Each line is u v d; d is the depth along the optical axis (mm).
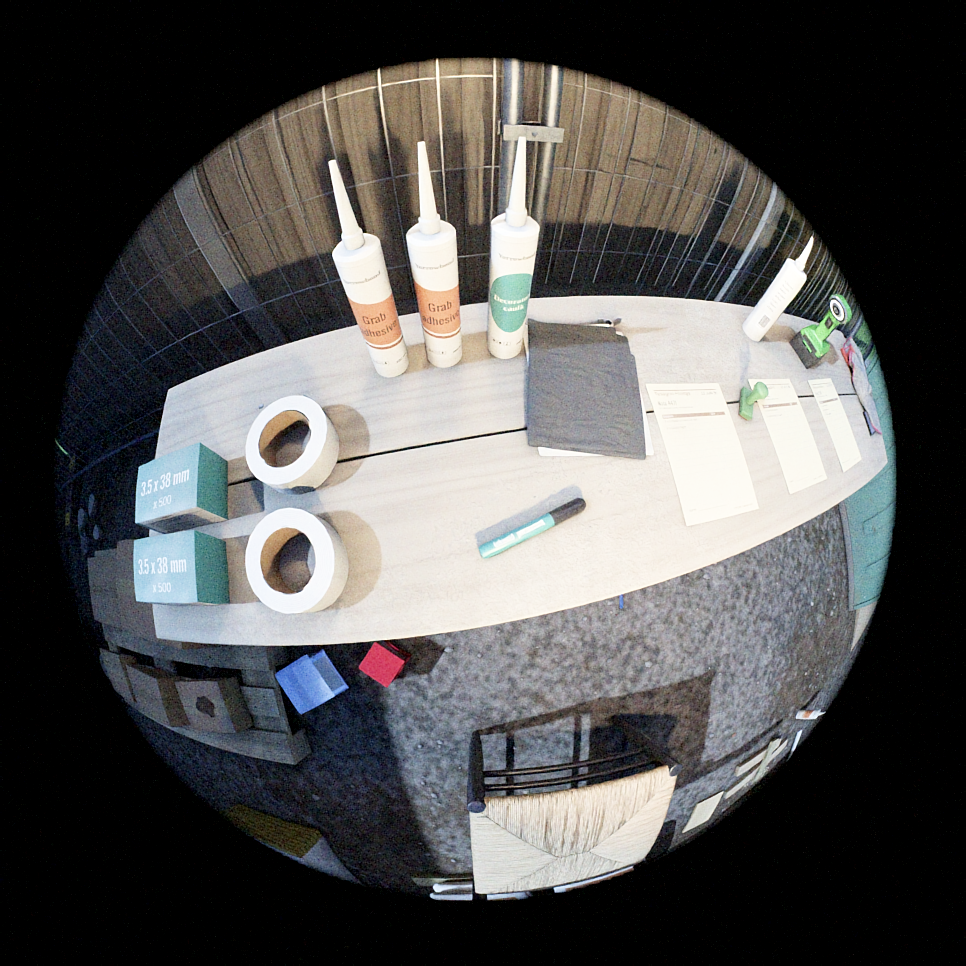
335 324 1340
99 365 892
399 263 1120
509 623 1095
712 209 884
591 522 433
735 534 423
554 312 533
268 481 400
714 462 455
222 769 848
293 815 810
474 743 859
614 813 500
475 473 452
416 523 434
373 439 467
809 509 430
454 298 383
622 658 1048
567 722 985
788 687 933
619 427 462
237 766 869
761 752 810
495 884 414
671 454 459
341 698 1010
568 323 526
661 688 1001
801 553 1124
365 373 499
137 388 1196
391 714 998
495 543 411
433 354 474
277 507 439
